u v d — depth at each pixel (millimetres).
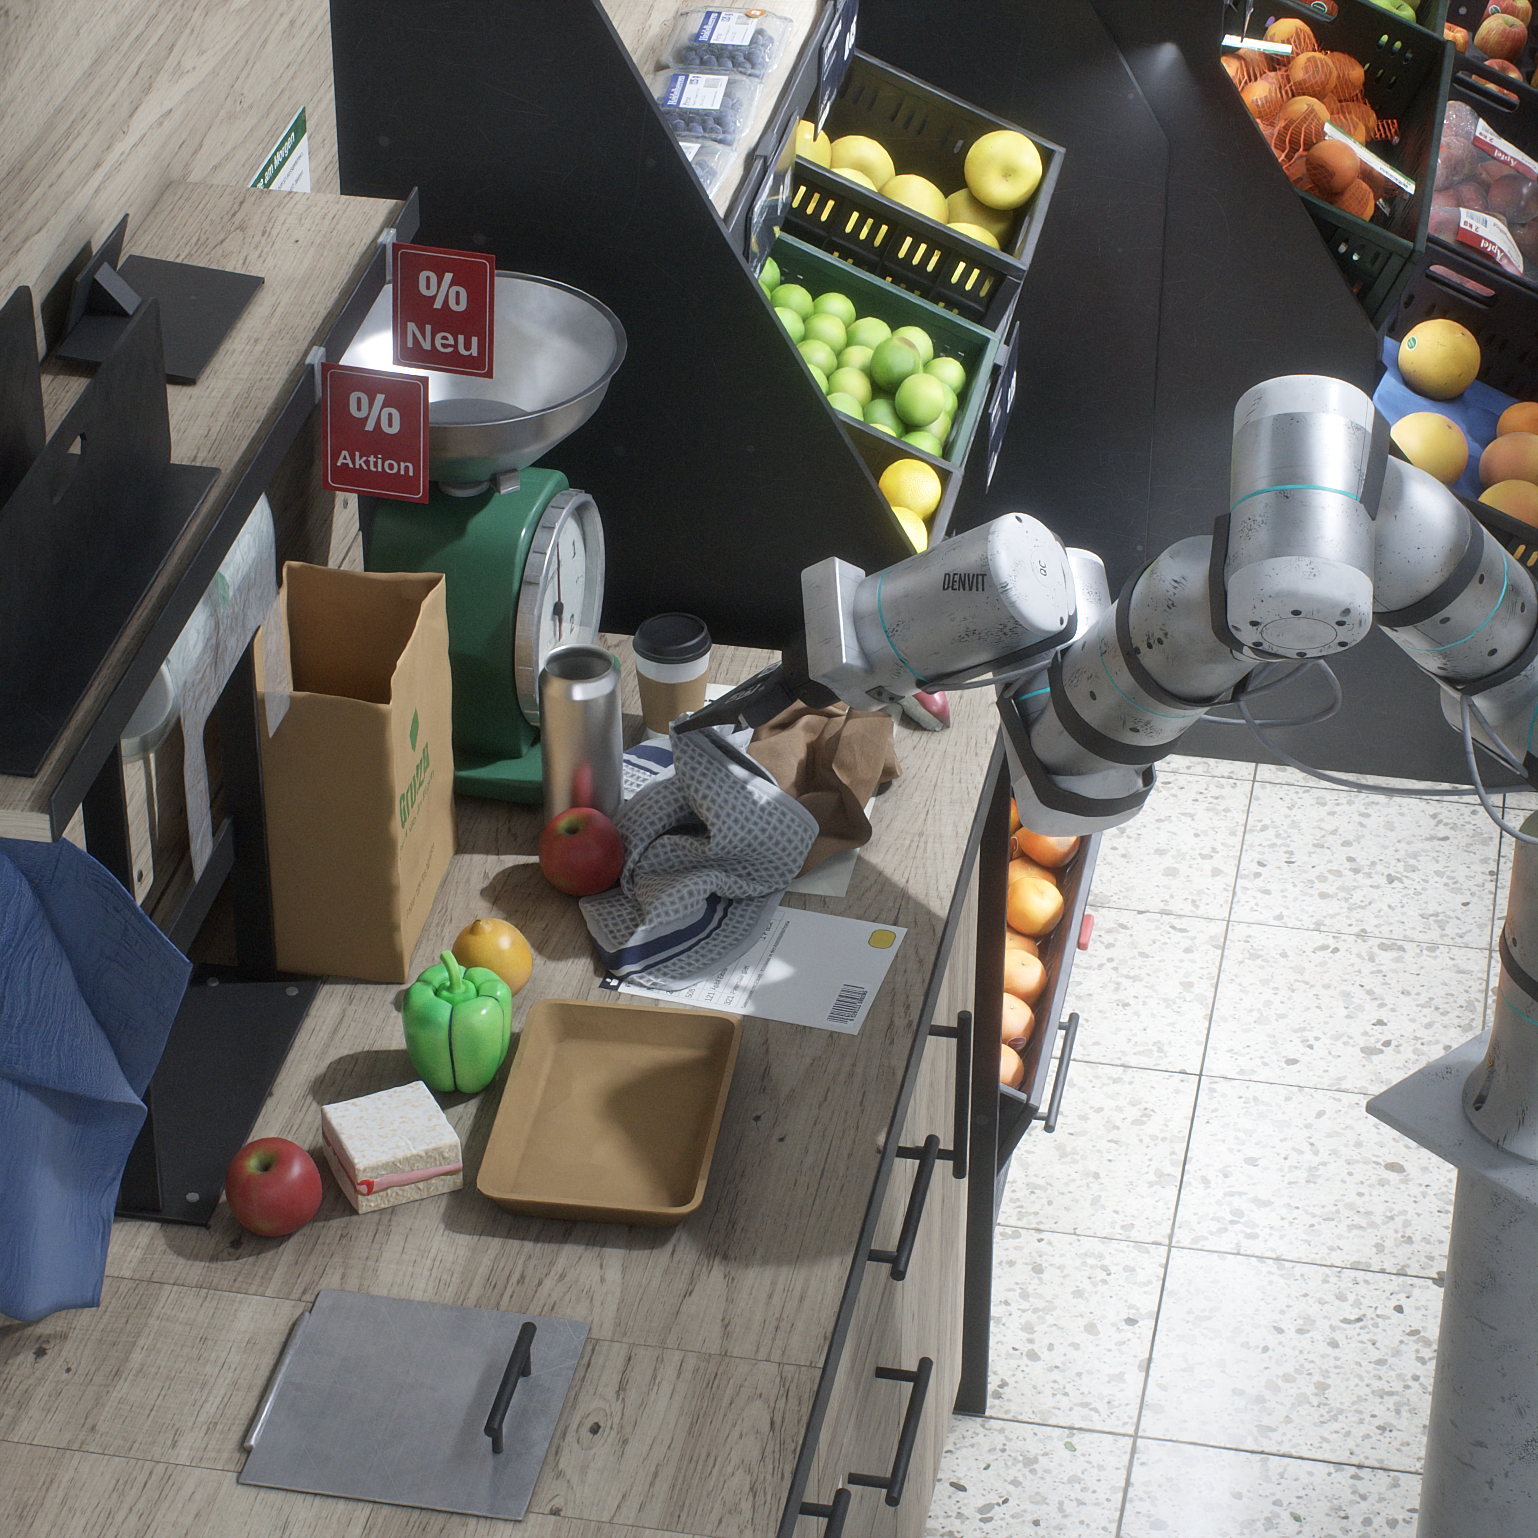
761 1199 3185
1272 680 5246
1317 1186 4627
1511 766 3319
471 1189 3194
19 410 2787
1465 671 3178
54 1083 2894
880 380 4322
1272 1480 4244
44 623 2617
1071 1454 4275
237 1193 3115
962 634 3270
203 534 2767
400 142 3672
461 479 3492
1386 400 5524
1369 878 5109
